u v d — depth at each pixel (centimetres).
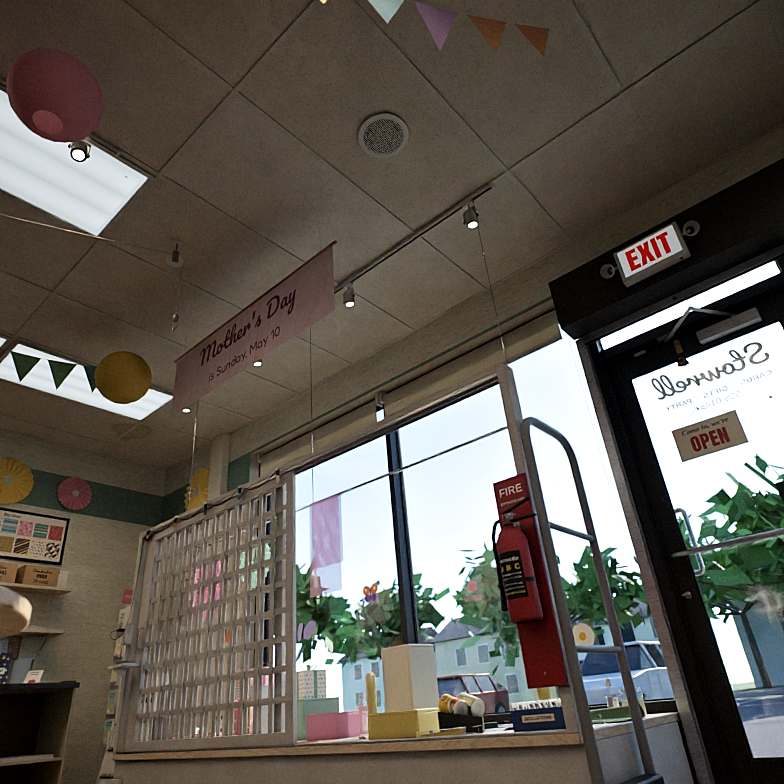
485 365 362.1
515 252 347.3
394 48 233.2
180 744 296.0
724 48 244.3
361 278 357.0
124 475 556.9
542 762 177.3
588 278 308.6
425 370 399.7
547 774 175.2
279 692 265.3
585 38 236.4
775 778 217.5
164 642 336.2
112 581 510.9
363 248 334.1
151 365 422.7
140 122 253.5
